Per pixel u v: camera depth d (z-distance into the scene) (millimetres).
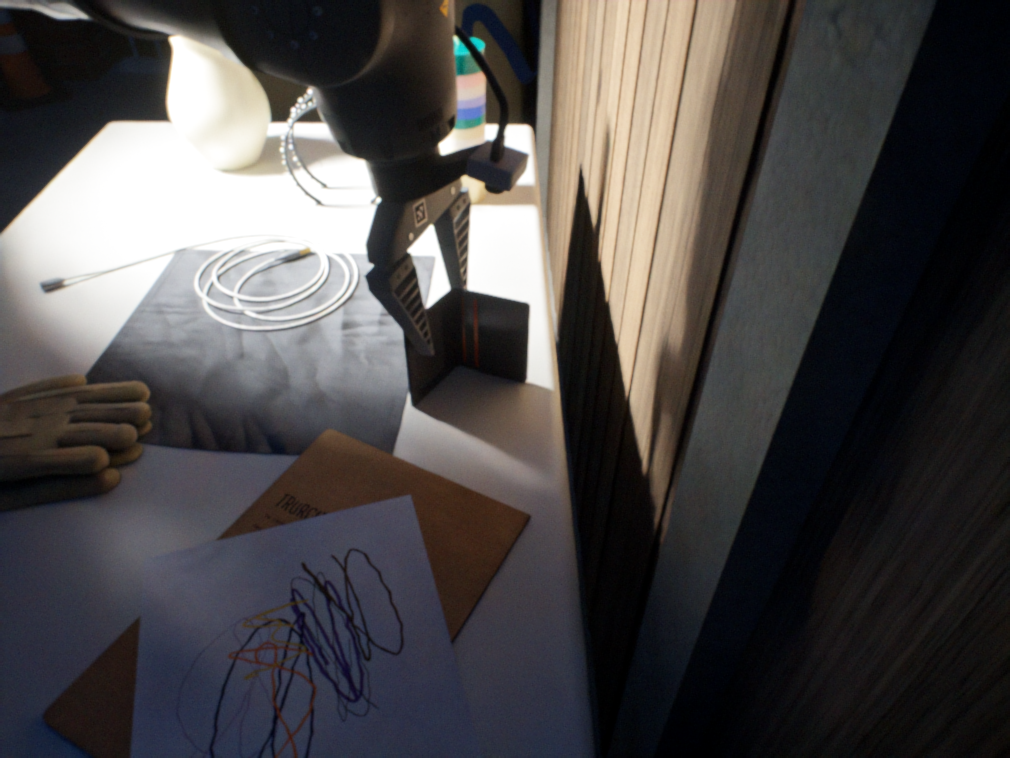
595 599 1099
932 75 212
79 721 470
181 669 495
